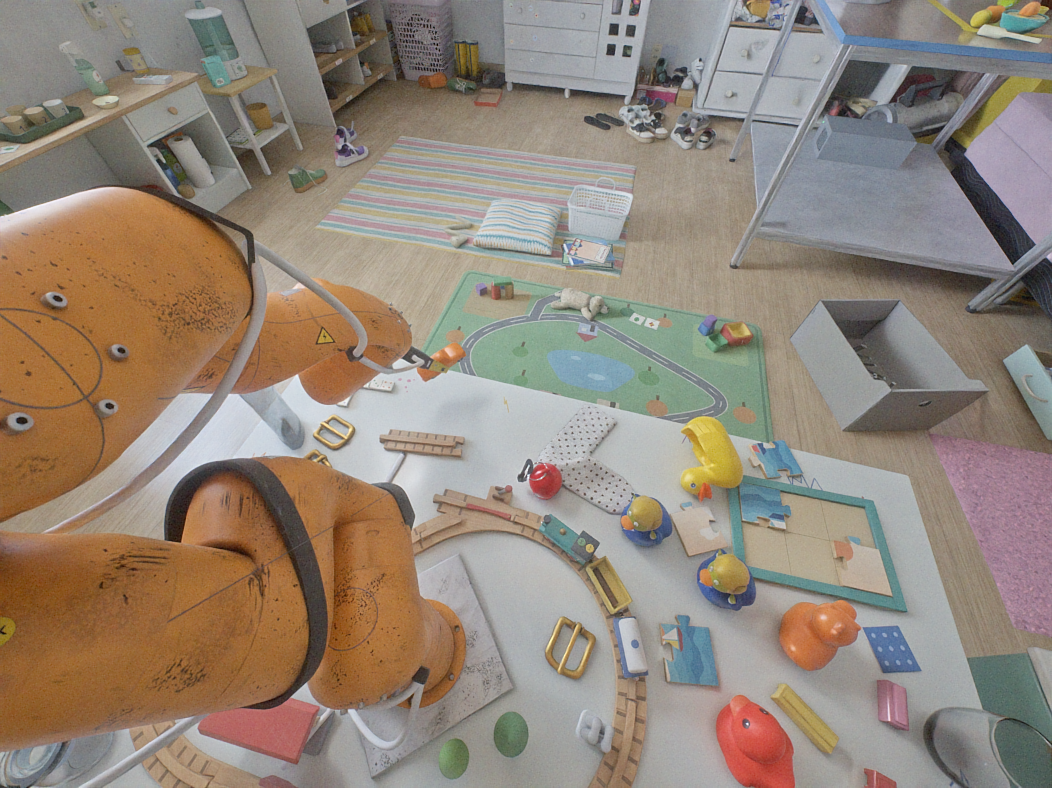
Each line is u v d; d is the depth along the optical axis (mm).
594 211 2033
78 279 155
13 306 134
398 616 335
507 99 3301
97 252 167
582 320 1794
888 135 2116
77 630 167
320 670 308
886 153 2141
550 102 3275
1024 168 1872
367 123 2994
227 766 498
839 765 512
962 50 1261
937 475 1379
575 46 3039
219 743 517
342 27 2879
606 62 3063
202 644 205
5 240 144
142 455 1385
